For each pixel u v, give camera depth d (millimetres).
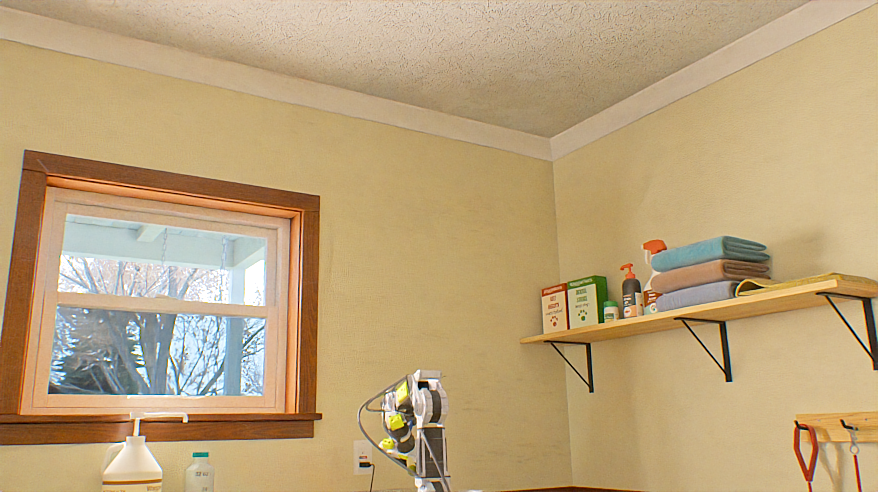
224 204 2494
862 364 2043
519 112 2980
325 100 2735
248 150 2551
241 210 2565
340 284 2624
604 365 2896
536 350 3027
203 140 2474
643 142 2848
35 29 2240
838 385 2094
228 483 2273
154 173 2345
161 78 2444
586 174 3110
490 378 2876
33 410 2129
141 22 2278
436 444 1864
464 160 3047
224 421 2295
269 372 2528
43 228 2248
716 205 2523
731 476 2357
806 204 2239
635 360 2760
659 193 2750
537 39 2425
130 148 2340
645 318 2398
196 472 2102
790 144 2308
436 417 1862
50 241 2290
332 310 2585
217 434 2275
